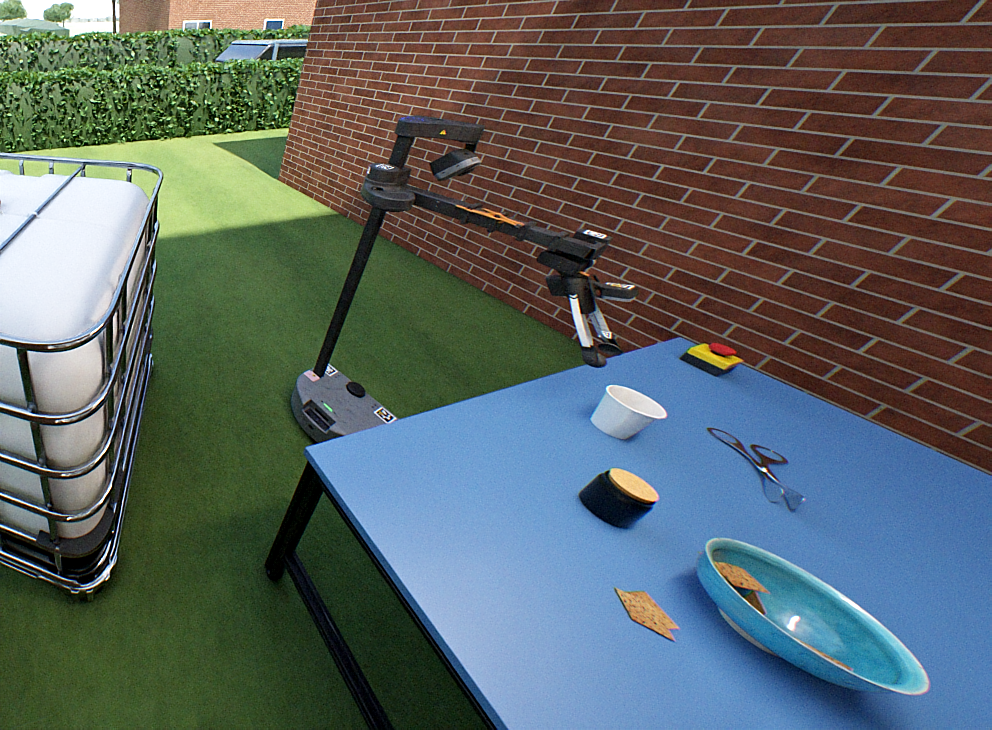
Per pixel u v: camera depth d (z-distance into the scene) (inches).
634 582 26.88
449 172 44.84
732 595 23.67
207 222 135.34
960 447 47.07
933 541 28.46
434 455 35.20
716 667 23.27
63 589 44.89
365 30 119.91
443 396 69.37
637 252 70.67
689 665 23.37
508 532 29.73
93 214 46.13
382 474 33.84
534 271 85.80
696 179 63.47
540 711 21.98
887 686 20.01
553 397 40.25
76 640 42.75
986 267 44.69
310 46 143.04
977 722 21.21
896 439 35.28
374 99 119.67
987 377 45.28
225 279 103.99
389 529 30.13
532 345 79.65
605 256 74.73
